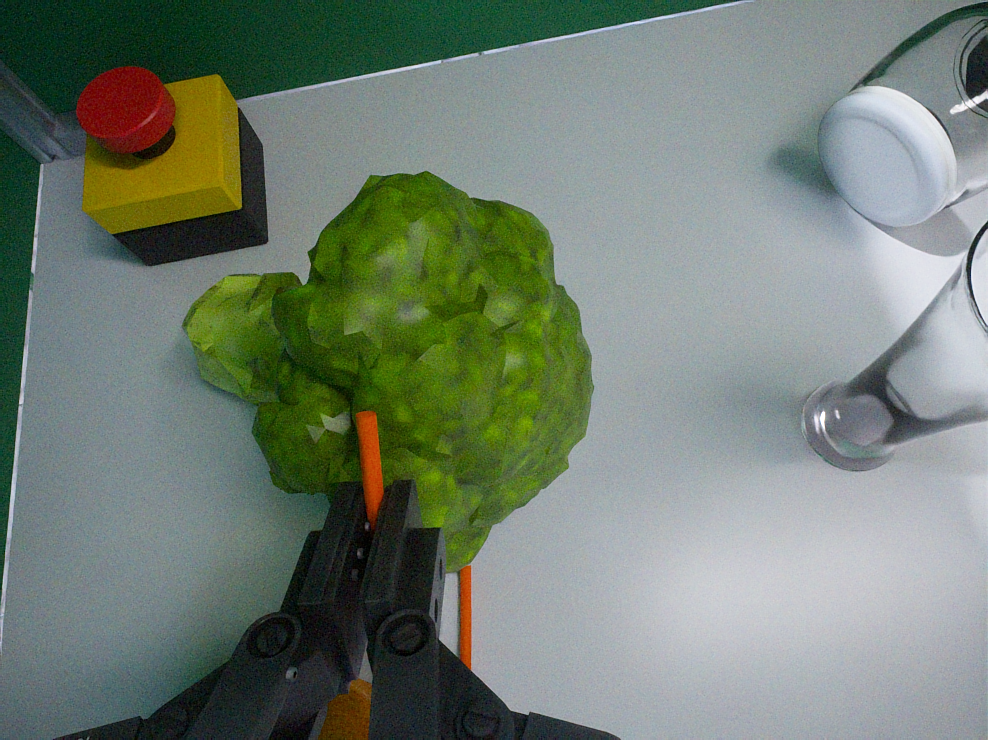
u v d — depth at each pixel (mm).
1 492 297
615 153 341
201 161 294
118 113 274
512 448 187
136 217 301
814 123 338
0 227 328
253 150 342
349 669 142
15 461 1213
